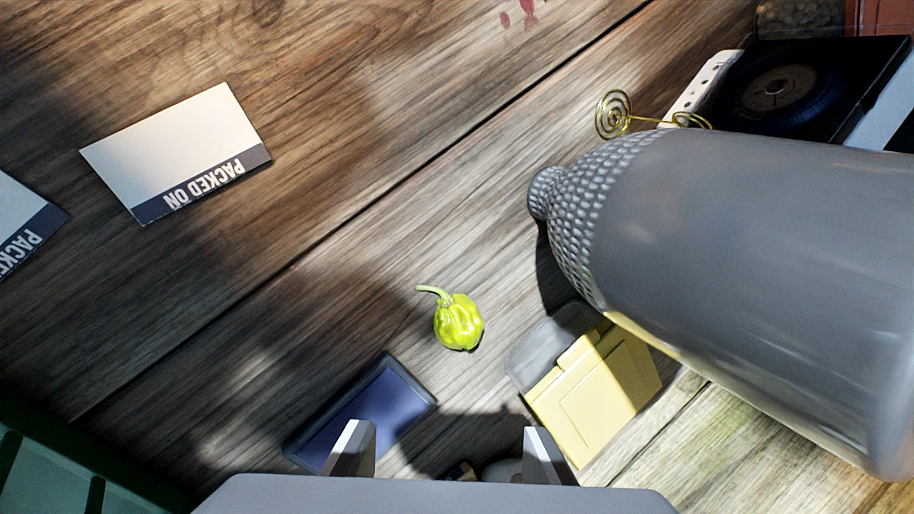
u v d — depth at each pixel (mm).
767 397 193
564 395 363
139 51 227
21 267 232
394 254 329
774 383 185
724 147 224
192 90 242
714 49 415
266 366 311
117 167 236
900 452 162
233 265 280
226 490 95
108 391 270
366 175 301
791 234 178
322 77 270
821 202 176
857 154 189
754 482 489
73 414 265
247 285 288
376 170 303
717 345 202
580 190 274
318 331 321
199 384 293
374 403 348
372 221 314
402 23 281
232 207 270
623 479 542
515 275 389
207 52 240
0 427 227
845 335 159
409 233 330
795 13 428
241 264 282
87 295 250
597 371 371
